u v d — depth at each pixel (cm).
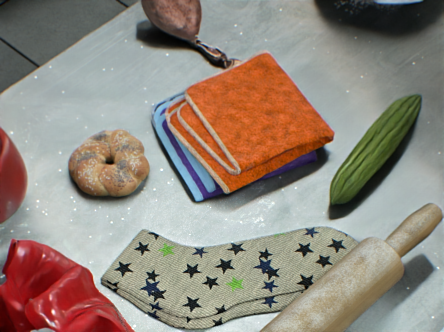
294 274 108.5
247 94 119.1
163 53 128.4
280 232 112.4
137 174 114.8
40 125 122.1
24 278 105.3
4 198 110.2
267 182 116.4
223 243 111.8
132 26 131.2
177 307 106.5
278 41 129.0
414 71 125.4
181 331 105.6
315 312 98.4
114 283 108.5
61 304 98.0
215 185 114.2
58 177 117.6
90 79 126.2
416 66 125.9
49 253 105.9
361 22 130.4
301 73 125.8
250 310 106.4
